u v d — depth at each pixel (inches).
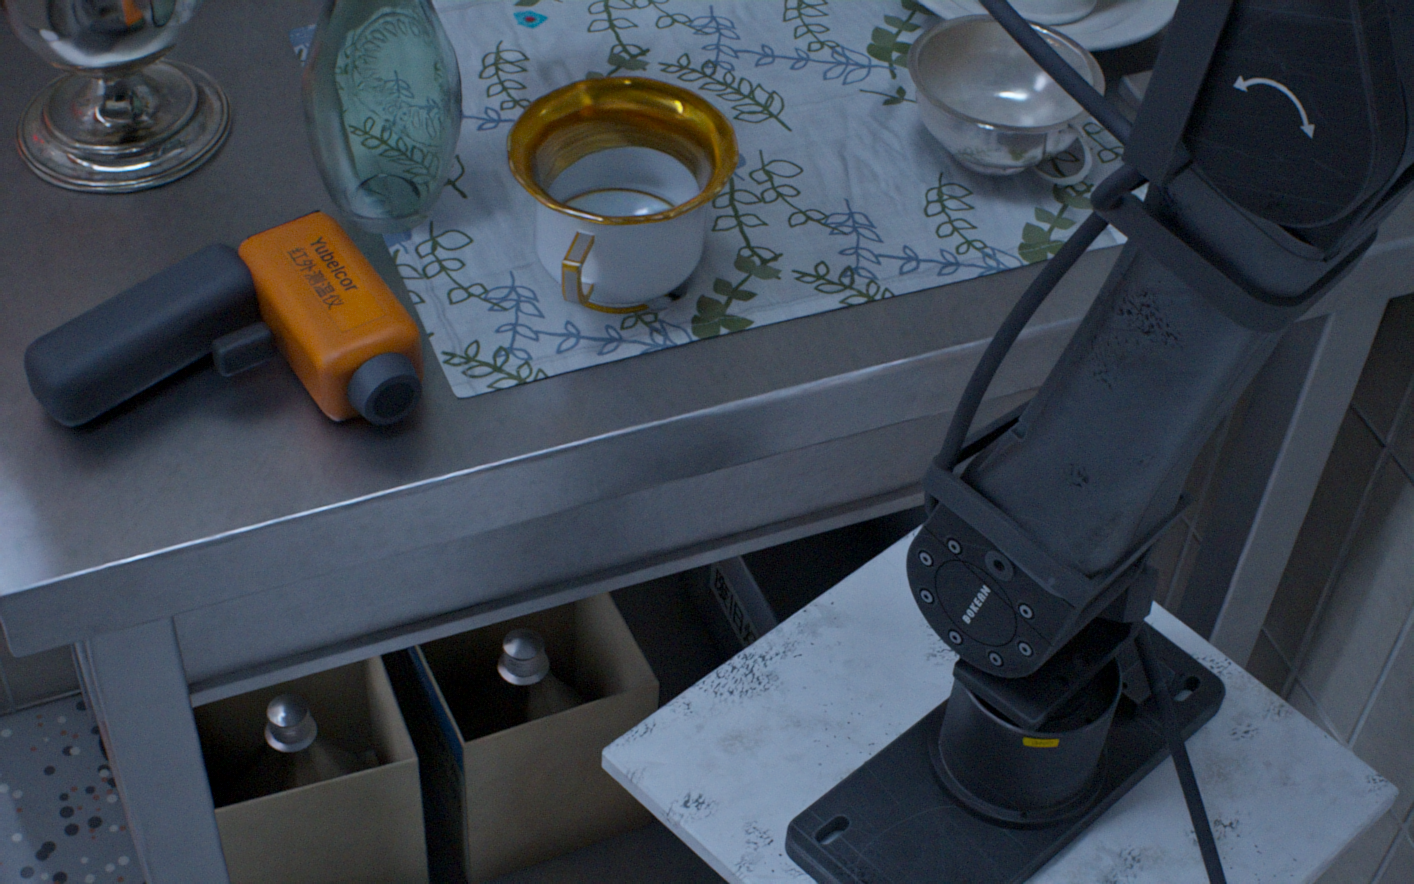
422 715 57.66
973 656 30.85
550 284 37.22
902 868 32.01
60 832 67.70
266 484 33.77
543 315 36.73
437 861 59.38
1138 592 31.20
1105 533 27.68
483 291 36.96
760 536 43.75
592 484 35.75
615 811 59.44
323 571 34.52
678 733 33.70
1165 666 34.51
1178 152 22.86
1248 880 32.90
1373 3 19.97
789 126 40.66
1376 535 49.79
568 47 41.65
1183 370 24.99
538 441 34.89
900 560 36.41
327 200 38.22
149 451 33.98
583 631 60.77
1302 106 20.86
